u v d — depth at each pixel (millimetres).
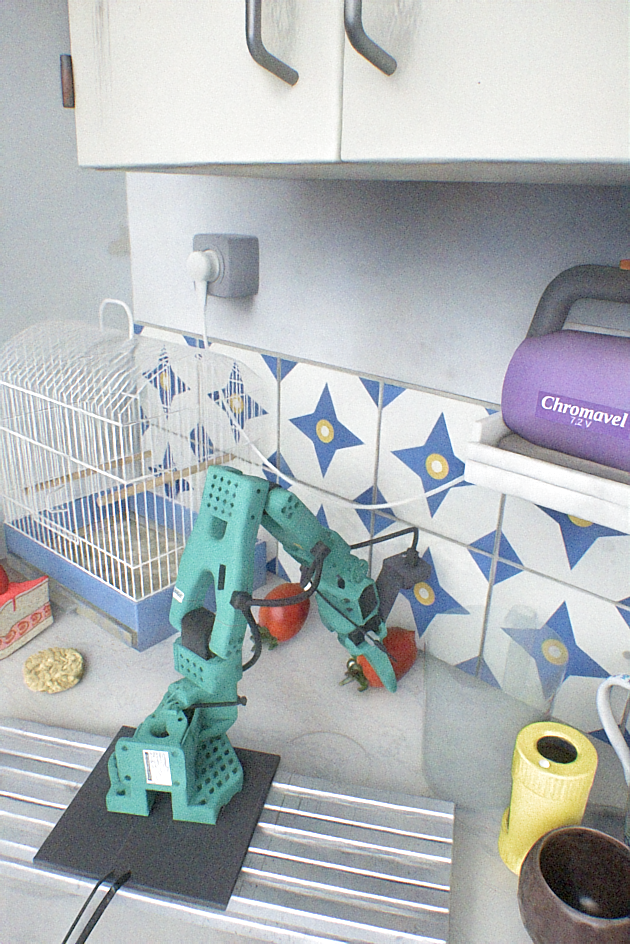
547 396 508
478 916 510
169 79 489
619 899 481
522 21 317
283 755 660
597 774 645
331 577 684
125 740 494
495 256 641
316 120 412
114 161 558
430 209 674
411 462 756
